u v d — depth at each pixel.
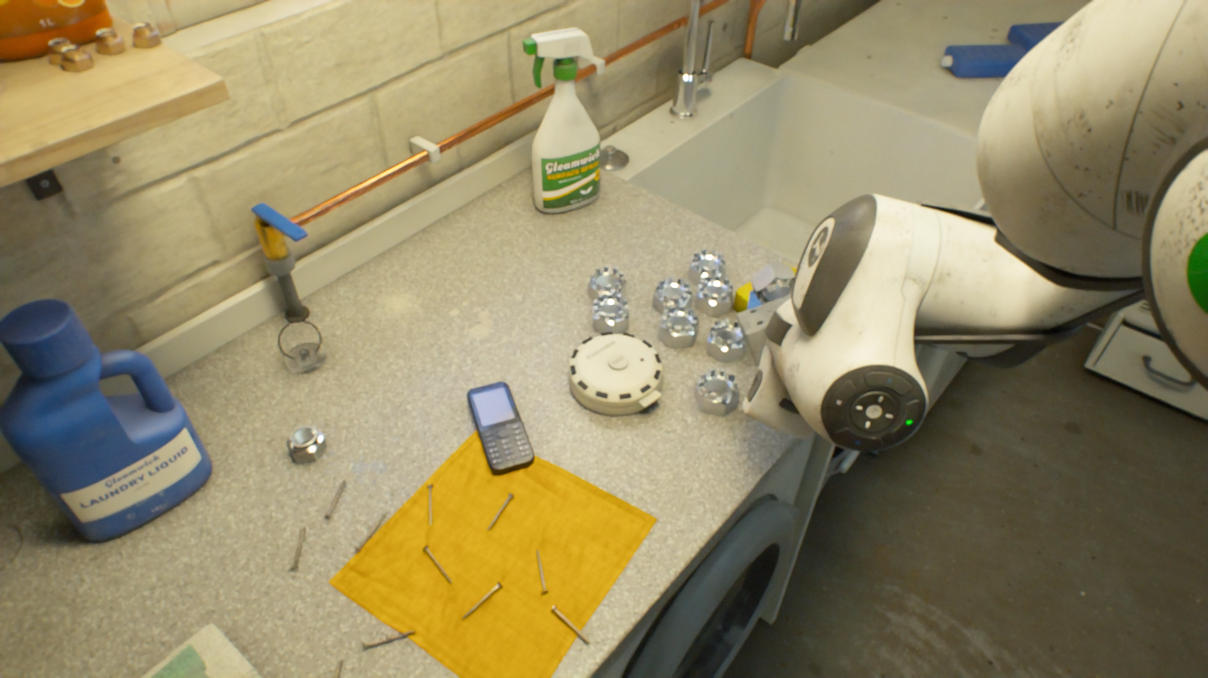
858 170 1.651
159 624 0.752
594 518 0.837
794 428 0.711
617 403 0.921
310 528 0.826
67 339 0.684
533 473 0.876
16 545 0.810
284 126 0.956
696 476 0.877
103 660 0.728
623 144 1.449
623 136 1.469
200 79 0.618
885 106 1.587
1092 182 0.317
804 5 1.837
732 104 1.558
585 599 0.772
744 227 1.788
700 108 1.546
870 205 0.564
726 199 1.679
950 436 2.068
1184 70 0.268
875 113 1.568
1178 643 1.681
